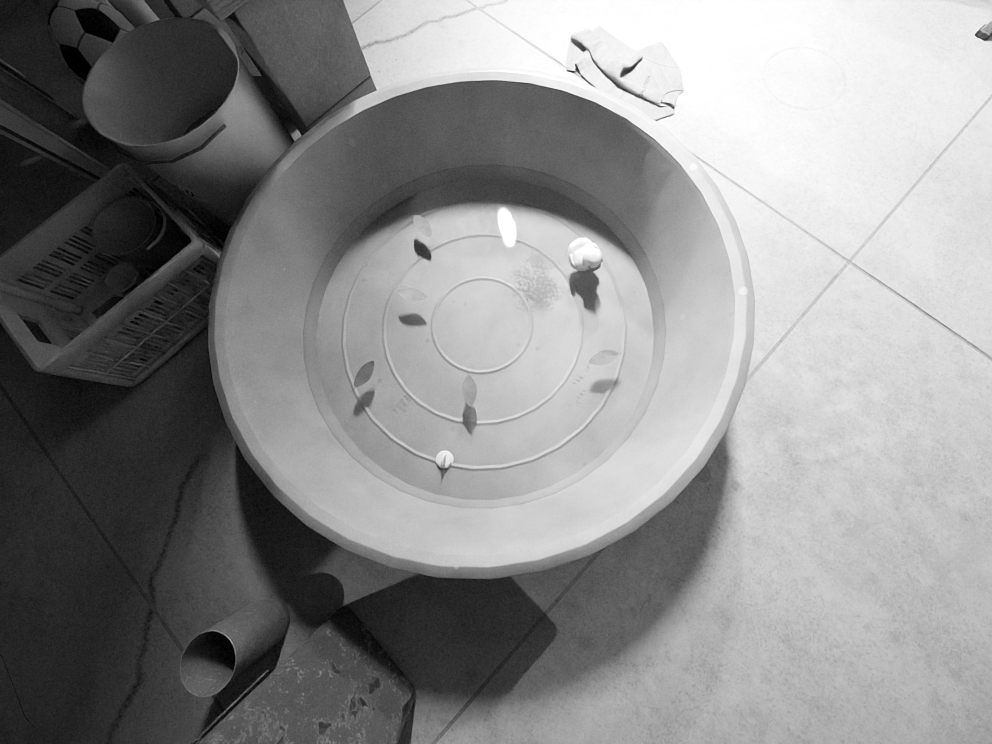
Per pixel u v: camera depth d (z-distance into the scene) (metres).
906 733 0.586
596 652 0.632
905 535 0.649
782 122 0.847
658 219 0.669
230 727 0.379
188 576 0.692
